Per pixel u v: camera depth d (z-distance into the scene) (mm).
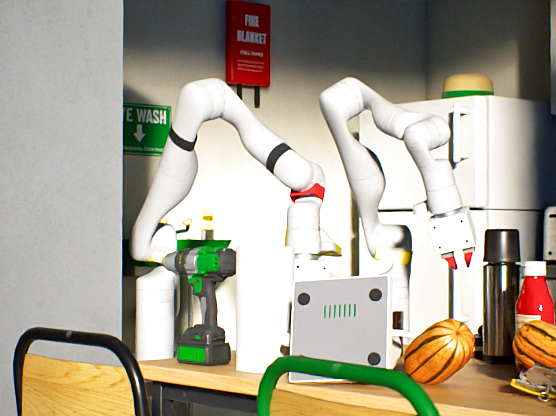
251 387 2233
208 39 4410
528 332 2038
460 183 4167
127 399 1927
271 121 4593
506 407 1865
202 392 2420
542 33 4705
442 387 2114
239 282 2370
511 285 2510
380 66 4968
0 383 2484
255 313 2344
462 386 2128
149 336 3027
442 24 5077
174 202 2949
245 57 4463
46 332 2074
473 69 4952
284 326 2354
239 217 4489
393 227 3239
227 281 4448
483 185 4132
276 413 1655
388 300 2114
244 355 2355
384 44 4984
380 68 4967
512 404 1899
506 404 1899
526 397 1983
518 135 4254
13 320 2505
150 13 4250
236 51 4437
